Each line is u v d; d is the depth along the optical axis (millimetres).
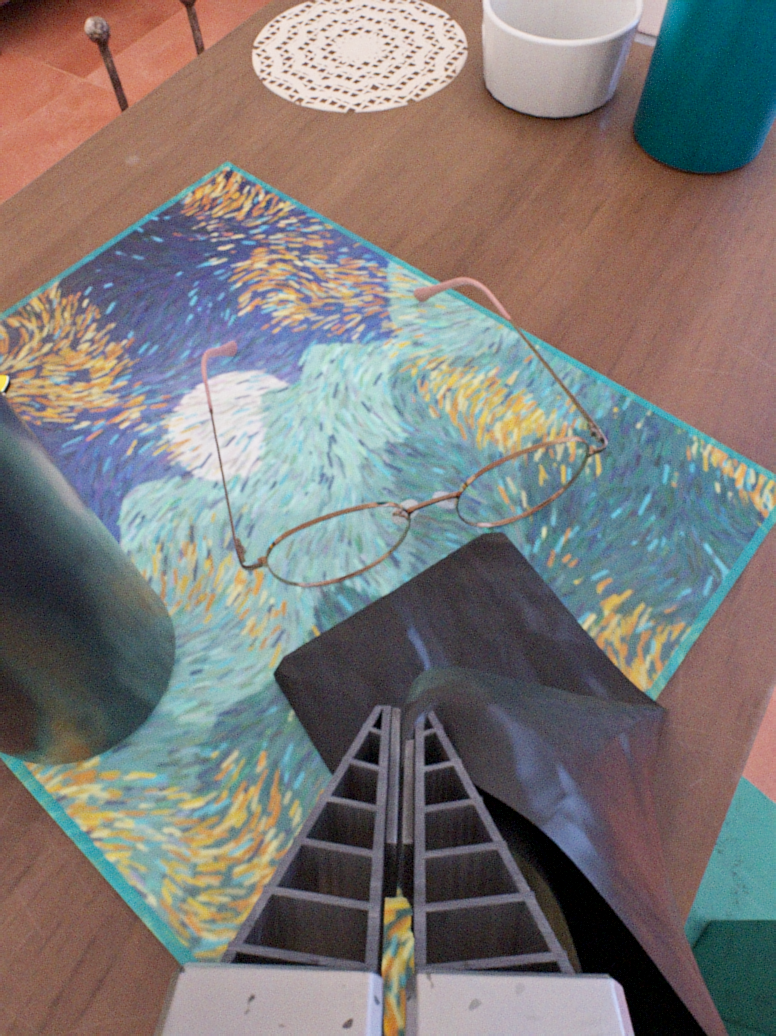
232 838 236
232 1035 85
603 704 190
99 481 306
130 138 426
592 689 255
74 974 219
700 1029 147
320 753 247
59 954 222
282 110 436
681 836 235
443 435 314
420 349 338
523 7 440
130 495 302
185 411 324
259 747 251
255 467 308
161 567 286
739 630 268
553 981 90
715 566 280
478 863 113
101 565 199
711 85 357
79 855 236
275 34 479
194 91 448
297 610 275
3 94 1540
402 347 339
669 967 114
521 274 363
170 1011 87
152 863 233
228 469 308
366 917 103
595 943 197
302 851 114
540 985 90
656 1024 160
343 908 104
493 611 268
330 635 267
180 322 350
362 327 346
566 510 294
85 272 369
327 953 109
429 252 372
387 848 116
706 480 300
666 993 164
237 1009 88
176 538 292
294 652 265
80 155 419
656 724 205
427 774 128
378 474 305
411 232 380
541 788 130
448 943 106
